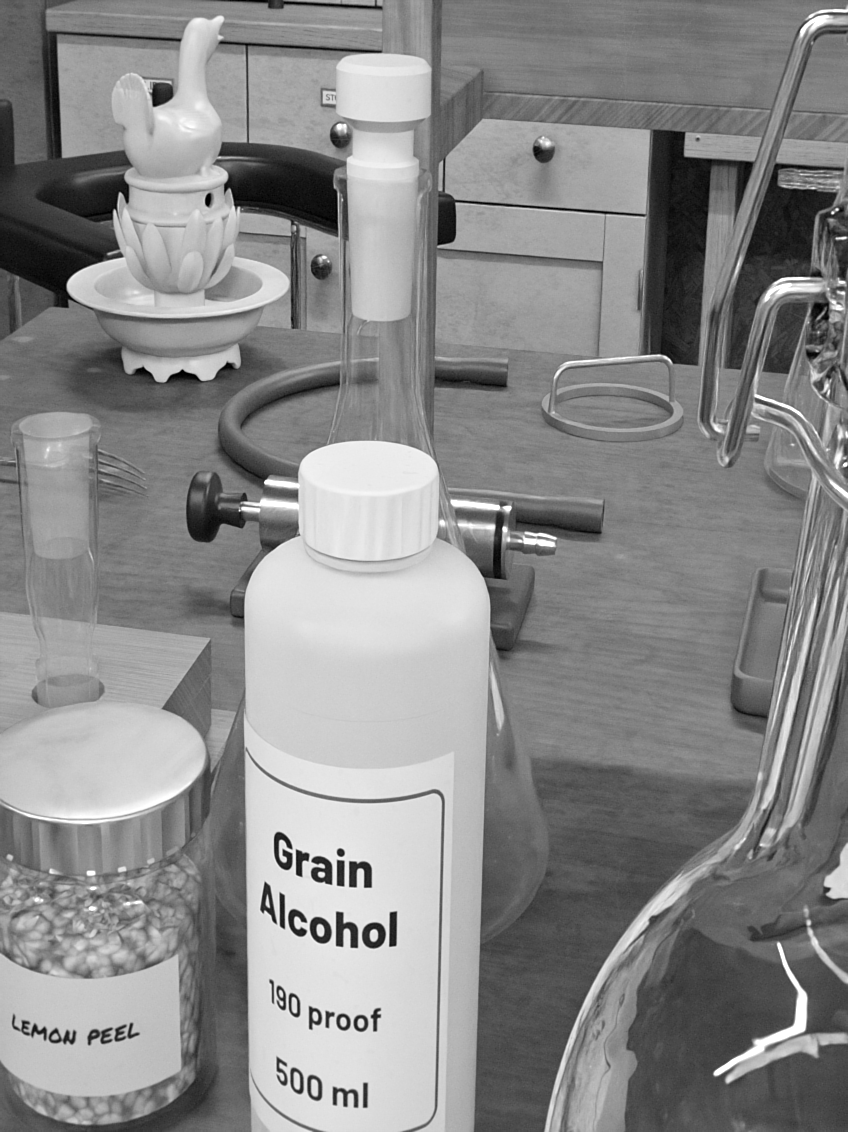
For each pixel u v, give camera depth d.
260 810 0.479
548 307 2.645
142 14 2.635
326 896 0.471
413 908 0.474
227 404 1.082
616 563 0.917
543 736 0.752
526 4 0.775
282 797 0.470
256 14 2.667
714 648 0.831
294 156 1.899
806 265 3.112
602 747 0.744
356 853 0.466
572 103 0.798
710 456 1.063
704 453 1.068
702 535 0.953
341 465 0.469
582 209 2.584
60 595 0.865
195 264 1.140
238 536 0.936
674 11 0.763
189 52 1.145
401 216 0.572
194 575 0.890
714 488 1.016
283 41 2.596
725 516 0.978
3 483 0.996
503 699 0.780
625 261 2.593
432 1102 0.497
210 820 0.686
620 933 0.626
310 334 1.268
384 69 0.554
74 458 0.992
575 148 2.560
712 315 0.209
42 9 2.714
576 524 0.947
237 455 1.020
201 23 1.148
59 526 0.943
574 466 1.042
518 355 1.236
